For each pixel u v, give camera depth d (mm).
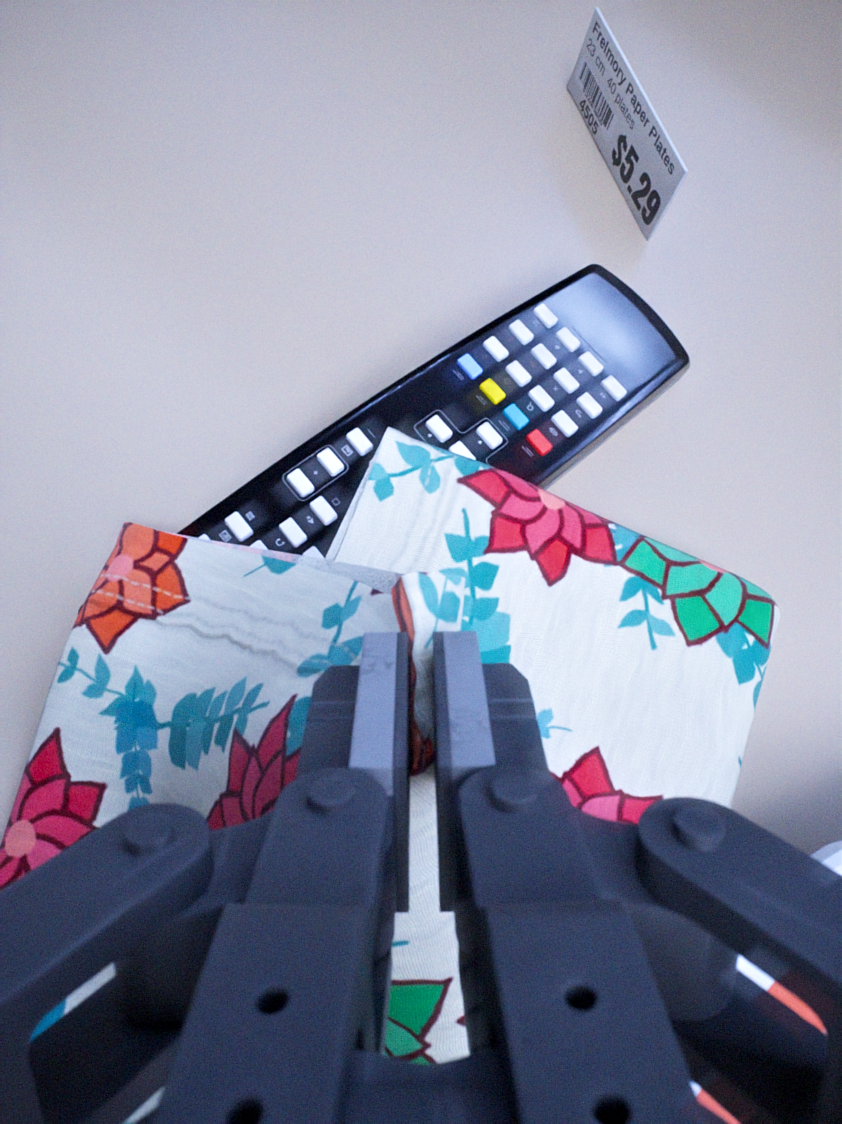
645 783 229
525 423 249
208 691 202
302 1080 62
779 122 335
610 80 300
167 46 309
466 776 105
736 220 315
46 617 237
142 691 214
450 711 115
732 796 230
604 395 257
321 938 74
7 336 263
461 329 285
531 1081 62
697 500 274
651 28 343
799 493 280
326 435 243
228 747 182
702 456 280
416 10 330
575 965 71
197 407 263
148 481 253
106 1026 95
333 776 99
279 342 275
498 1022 70
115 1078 89
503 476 239
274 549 231
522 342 259
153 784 209
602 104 308
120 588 221
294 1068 63
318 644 179
